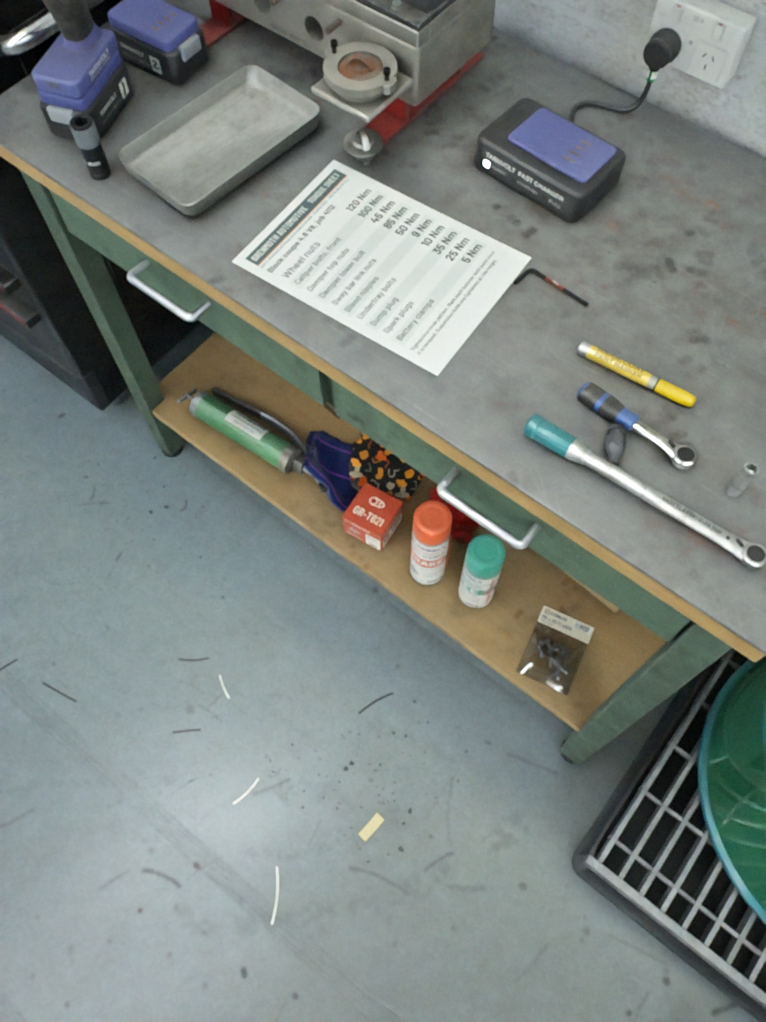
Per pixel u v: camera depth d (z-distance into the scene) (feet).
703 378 3.002
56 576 5.846
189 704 5.443
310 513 5.324
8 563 5.892
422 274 3.221
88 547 5.943
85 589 5.802
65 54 3.389
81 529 6.007
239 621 5.693
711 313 3.132
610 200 3.391
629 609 3.212
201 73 3.750
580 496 2.793
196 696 5.466
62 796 5.193
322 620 5.692
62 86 3.334
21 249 4.481
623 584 3.093
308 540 5.958
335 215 3.359
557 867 4.997
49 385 6.563
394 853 5.037
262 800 5.176
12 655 5.595
